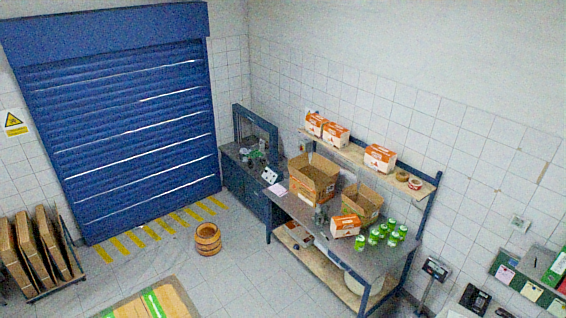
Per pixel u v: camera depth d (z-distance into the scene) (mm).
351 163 3473
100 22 2988
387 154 2801
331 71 3278
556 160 1987
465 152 2445
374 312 3347
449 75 2357
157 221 4444
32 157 3296
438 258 2966
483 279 2660
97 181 3781
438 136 2581
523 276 2366
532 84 1964
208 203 4774
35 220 3581
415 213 3012
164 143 4113
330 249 2974
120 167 3883
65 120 3310
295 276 3718
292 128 4131
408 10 2441
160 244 4099
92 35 2994
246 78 4506
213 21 3865
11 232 3295
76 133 3430
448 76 2366
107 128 3606
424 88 2547
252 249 4050
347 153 3142
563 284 1900
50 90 3120
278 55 3875
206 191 4857
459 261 2793
